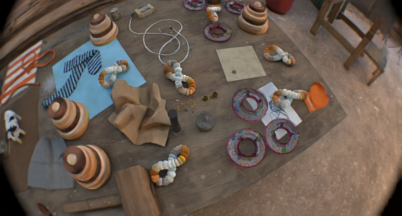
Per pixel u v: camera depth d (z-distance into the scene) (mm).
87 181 412
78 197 431
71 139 510
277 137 554
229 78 651
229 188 480
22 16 1701
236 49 719
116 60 681
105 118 567
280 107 587
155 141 518
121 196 401
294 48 747
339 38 1681
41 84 624
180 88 599
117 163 500
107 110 581
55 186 426
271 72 675
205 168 507
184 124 569
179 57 694
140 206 385
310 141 547
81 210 394
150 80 642
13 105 561
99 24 654
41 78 640
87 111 564
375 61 1438
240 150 534
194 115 584
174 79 611
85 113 548
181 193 470
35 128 524
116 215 422
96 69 650
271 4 2060
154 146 532
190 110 592
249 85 643
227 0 899
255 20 728
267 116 588
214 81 646
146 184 418
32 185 397
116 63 646
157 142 520
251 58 699
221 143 544
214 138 551
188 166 508
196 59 691
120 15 825
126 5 874
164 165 466
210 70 668
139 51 707
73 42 744
